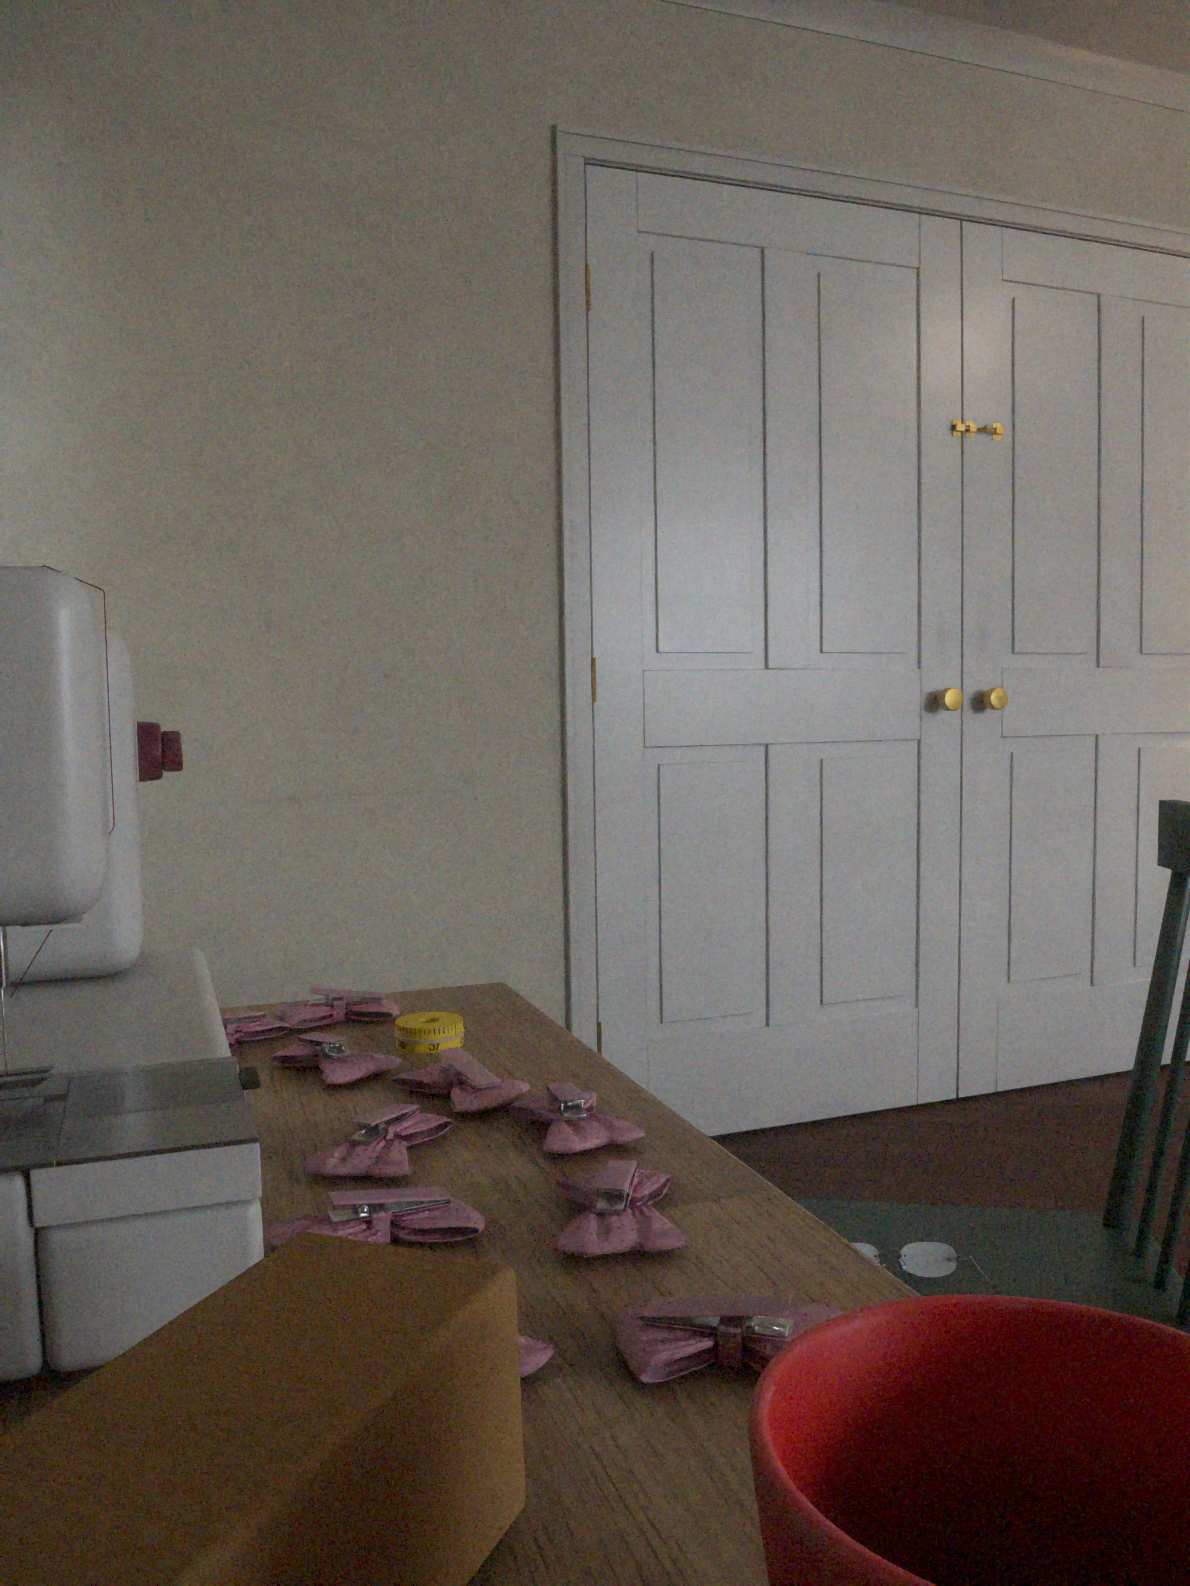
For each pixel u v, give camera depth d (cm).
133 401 220.1
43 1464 24.7
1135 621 303.3
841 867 278.3
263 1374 28.1
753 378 263.0
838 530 271.9
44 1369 42.0
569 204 244.0
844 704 275.3
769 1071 275.5
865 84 266.1
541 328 245.1
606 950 259.8
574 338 246.4
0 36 207.8
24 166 210.9
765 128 258.6
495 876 250.1
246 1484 24.0
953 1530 26.2
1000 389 283.8
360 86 229.5
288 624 232.5
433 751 243.9
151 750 68.6
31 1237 40.1
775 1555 20.6
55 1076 49.2
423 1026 81.0
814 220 264.3
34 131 210.9
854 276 268.9
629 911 261.0
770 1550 20.9
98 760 43.6
